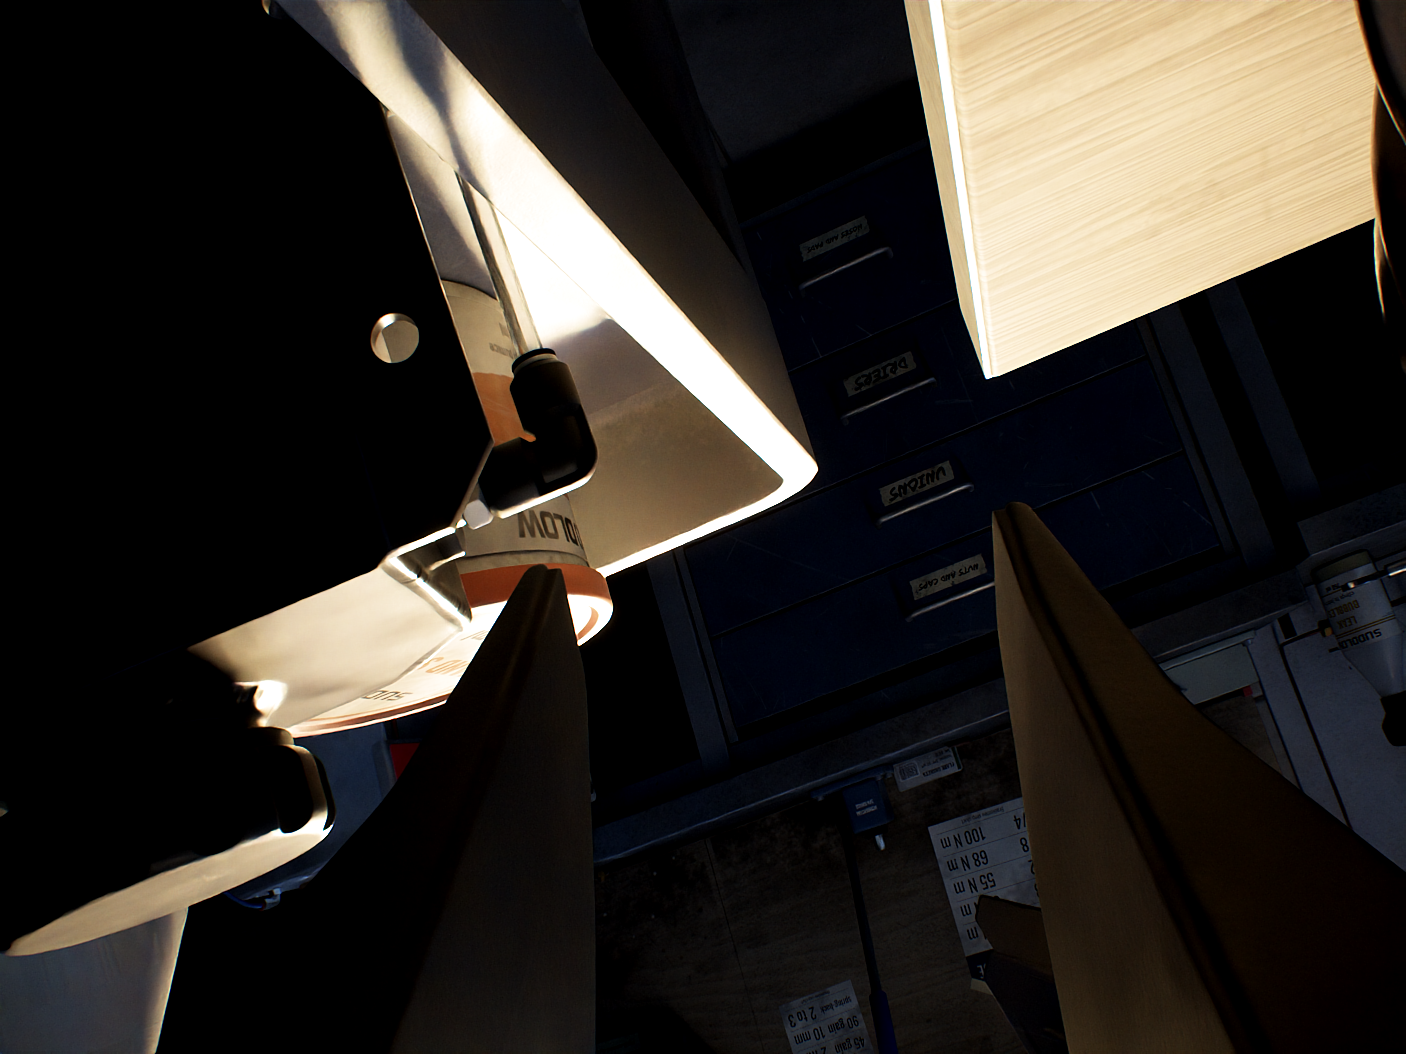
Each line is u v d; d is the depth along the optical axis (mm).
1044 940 609
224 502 189
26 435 191
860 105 1957
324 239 193
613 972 2452
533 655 92
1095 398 1732
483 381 358
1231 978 58
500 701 87
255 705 219
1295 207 502
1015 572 91
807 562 1804
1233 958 58
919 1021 2292
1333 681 2188
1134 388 1720
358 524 188
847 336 1836
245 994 67
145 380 193
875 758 1711
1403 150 270
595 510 503
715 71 1744
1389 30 186
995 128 355
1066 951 90
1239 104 394
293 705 242
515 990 82
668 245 312
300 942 69
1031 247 448
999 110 346
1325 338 2299
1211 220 484
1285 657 2199
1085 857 80
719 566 1837
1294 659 2209
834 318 1845
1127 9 319
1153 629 1641
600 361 457
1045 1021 531
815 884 2375
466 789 79
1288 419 1661
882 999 1844
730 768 1789
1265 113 407
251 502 189
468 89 194
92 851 190
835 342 1840
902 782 2219
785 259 1878
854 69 1856
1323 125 433
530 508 352
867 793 2007
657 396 501
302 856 1302
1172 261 513
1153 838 66
